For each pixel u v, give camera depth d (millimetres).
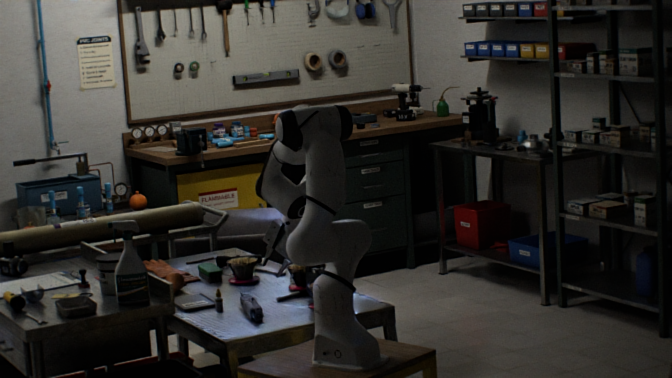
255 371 3516
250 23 7850
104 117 7483
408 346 3648
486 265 7856
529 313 6730
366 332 3527
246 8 7812
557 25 7177
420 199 8450
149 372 4015
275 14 7926
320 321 3528
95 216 6935
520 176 7673
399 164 7761
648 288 6320
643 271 6334
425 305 7033
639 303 6257
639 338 6156
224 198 7219
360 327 3531
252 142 7278
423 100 8489
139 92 7549
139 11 7444
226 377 5086
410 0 8421
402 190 7793
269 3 7897
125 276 4035
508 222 7566
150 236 5039
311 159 3450
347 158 7577
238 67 7844
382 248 7769
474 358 6033
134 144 7478
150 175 7407
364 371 3449
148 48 7545
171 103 7656
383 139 7684
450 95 8204
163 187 7251
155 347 6574
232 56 7816
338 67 8124
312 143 3451
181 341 5674
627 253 6924
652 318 6475
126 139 7542
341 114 3523
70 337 3963
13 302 4060
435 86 8341
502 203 7629
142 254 7634
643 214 6214
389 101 8404
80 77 7381
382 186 7719
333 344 3500
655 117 5970
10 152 7233
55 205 7042
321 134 3472
